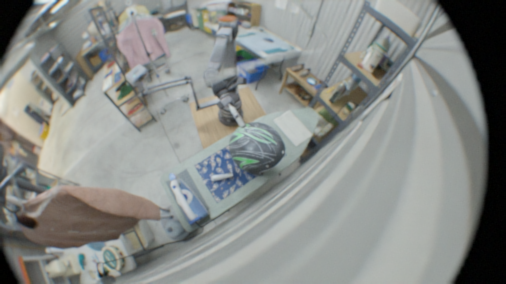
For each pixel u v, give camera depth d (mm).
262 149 584
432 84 58
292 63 2003
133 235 1298
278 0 1306
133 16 692
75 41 1629
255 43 1594
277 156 605
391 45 610
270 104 2109
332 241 60
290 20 1452
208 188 764
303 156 1656
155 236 1352
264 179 793
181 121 1953
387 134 104
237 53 2387
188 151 1776
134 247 1254
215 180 748
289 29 1595
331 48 1292
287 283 51
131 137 1843
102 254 576
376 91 553
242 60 2190
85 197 238
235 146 638
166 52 1324
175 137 1851
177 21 3539
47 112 1938
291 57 1944
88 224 314
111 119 1986
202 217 634
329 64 1475
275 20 1642
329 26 1090
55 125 2001
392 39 552
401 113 100
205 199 742
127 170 1644
